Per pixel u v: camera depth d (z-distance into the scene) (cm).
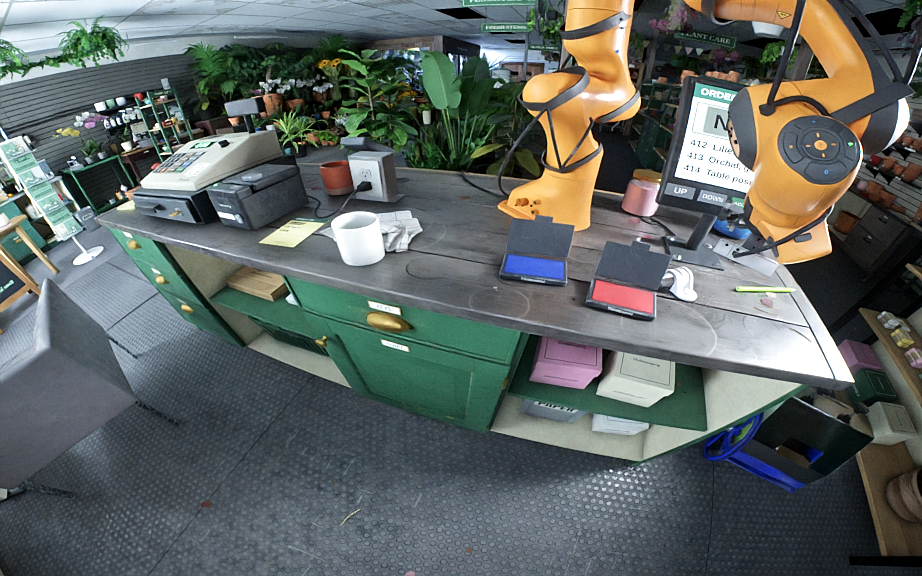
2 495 51.7
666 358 41.5
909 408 65.4
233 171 79.9
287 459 99.4
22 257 216.2
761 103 19.9
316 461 99.7
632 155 472.3
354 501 87.5
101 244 249.2
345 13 363.2
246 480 90.1
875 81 12.5
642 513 78.3
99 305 168.8
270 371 134.3
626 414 69.5
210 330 135.9
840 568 39.8
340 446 105.7
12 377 48.7
